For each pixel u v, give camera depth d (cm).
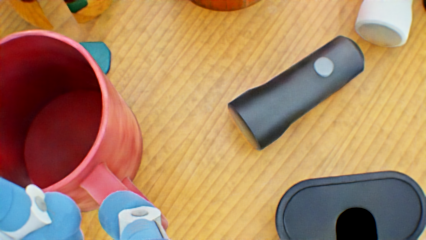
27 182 31.1
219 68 33.7
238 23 34.3
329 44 30.8
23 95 30.2
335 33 33.9
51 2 35.3
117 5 35.0
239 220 31.6
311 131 32.6
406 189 29.1
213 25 34.3
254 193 31.9
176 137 32.8
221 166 32.3
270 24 34.2
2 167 28.2
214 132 32.8
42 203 19.0
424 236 30.8
